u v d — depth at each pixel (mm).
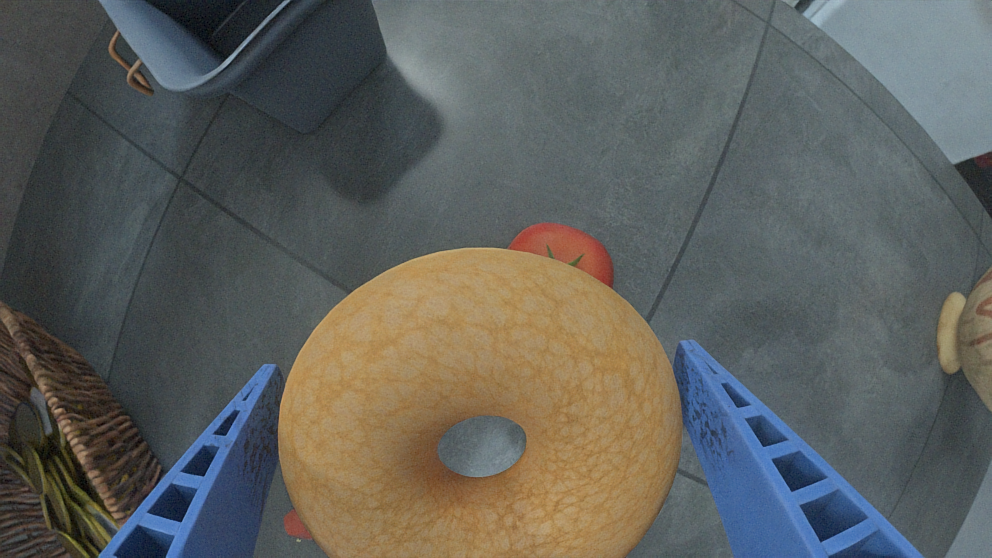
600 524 86
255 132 297
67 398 208
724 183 282
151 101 305
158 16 198
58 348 244
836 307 273
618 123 287
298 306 289
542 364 81
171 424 288
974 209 267
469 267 84
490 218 287
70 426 188
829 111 281
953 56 433
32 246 307
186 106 302
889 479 260
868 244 274
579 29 292
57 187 308
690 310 278
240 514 69
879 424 264
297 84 231
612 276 239
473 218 287
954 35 394
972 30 350
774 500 56
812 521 57
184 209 297
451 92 292
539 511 91
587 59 290
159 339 292
